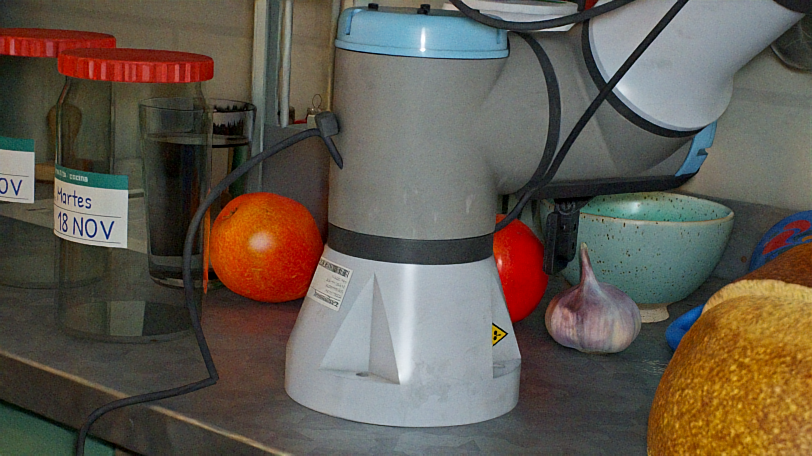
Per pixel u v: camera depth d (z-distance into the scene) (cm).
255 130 108.5
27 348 88.6
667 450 69.1
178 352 89.6
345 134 79.5
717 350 68.5
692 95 80.2
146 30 160.9
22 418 96.0
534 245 97.5
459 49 77.2
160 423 79.4
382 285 78.8
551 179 82.1
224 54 153.7
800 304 68.3
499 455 75.0
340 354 79.7
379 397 78.2
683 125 81.1
